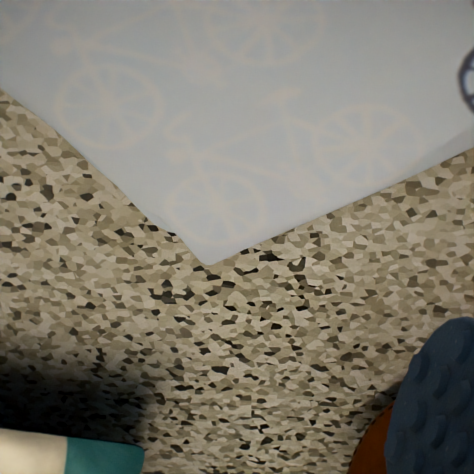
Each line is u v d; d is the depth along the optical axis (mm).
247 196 227
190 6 196
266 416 320
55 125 217
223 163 221
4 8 197
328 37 199
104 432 333
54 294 285
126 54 205
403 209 253
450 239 260
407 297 276
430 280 271
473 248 261
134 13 198
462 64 198
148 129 216
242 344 295
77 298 286
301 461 337
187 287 279
